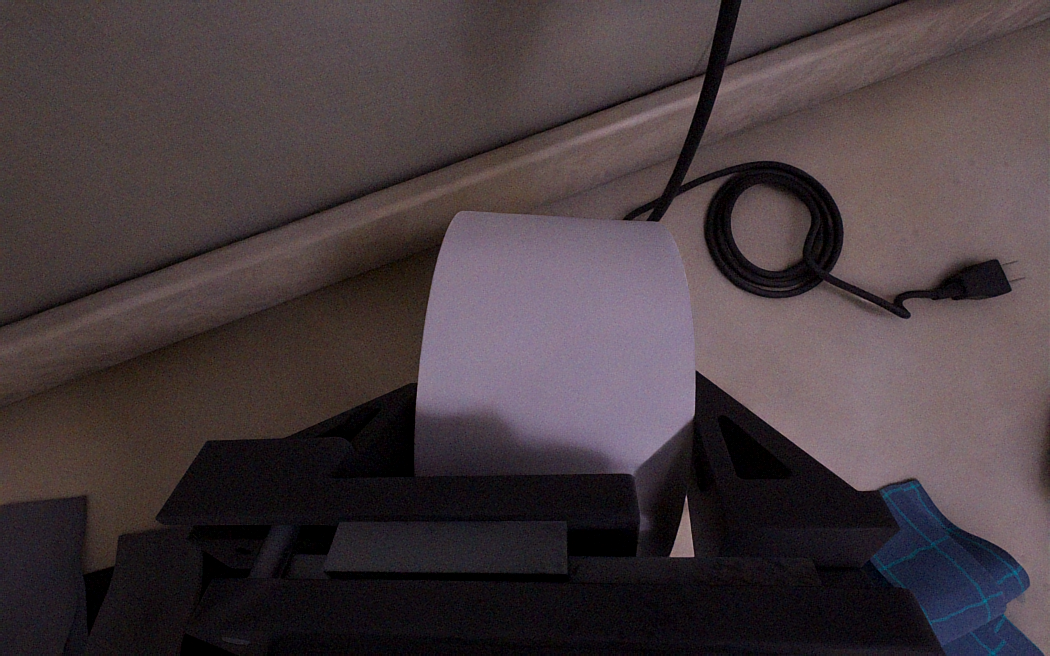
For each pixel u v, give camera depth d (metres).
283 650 0.065
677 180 0.174
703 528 0.110
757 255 0.320
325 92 0.173
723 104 0.273
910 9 0.265
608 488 0.073
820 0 0.240
